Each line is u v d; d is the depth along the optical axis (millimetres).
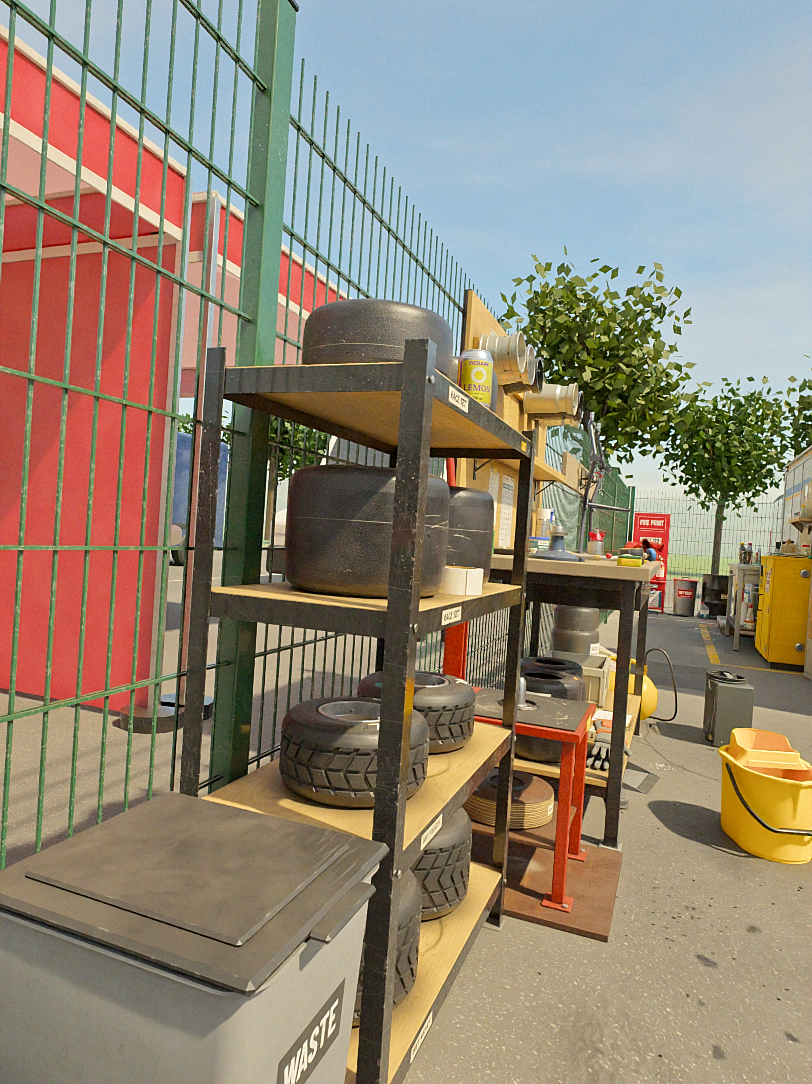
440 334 1130
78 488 3243
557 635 4061
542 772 2203
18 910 707
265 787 1186
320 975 763
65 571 3265
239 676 1226
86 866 779
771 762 2234
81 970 691
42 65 2335
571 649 4002
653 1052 1275
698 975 1516
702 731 3586
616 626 8053
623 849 2124
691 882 1941
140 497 3118
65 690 3263
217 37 1090
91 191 3228
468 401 1137
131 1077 672
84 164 2537
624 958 1561
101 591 3189
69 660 3254
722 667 5646
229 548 1195
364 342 1080
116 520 959
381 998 949
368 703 1287
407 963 1146
